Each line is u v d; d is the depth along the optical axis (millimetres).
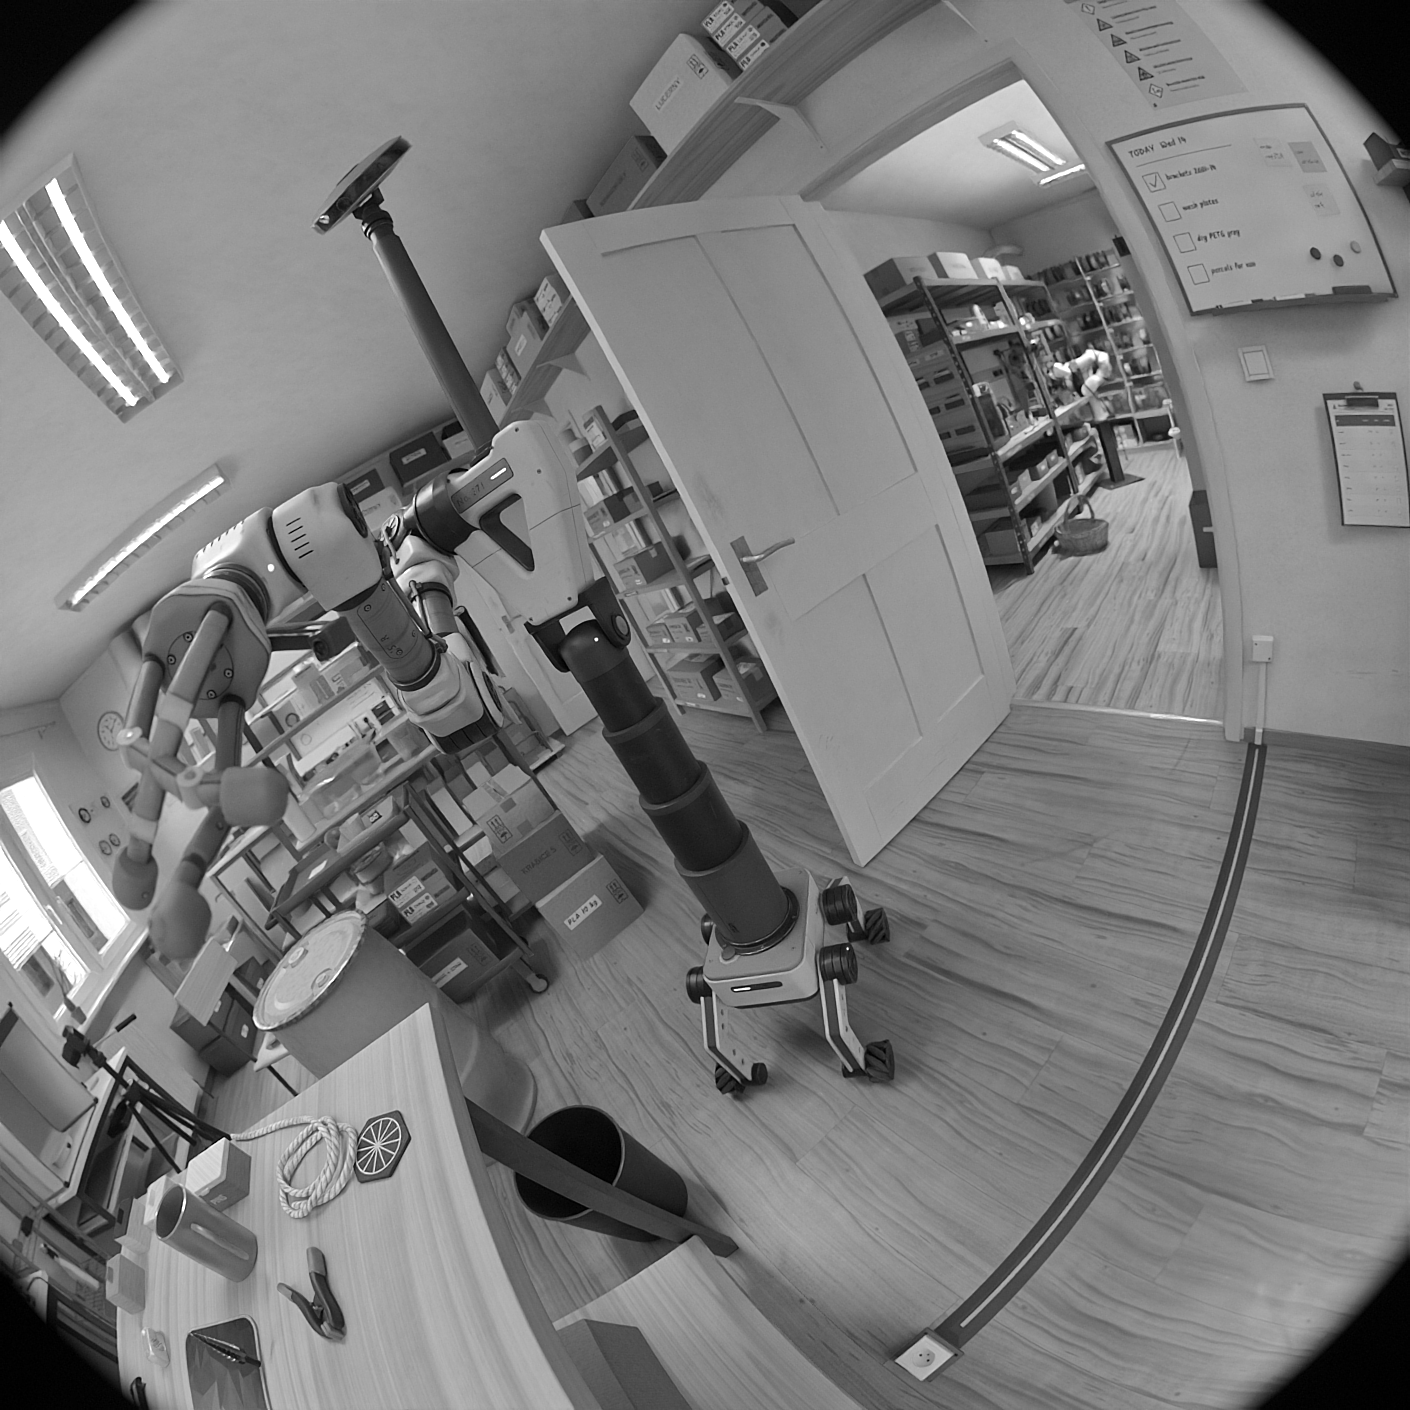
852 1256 656
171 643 199
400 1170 320
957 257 2565
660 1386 365
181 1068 1693
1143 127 421
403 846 3391
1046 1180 612
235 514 2553
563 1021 1610
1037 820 1425
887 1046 1002
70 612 1642
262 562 287
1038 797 1497
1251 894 793
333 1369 112
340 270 1292
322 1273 204
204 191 527
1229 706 1130
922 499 1563
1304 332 460
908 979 1216
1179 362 789
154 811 148
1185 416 1750
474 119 902
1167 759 1286
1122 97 390
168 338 923
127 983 1698
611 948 1858
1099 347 3634
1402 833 510
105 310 563
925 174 2270
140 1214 208
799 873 1198
